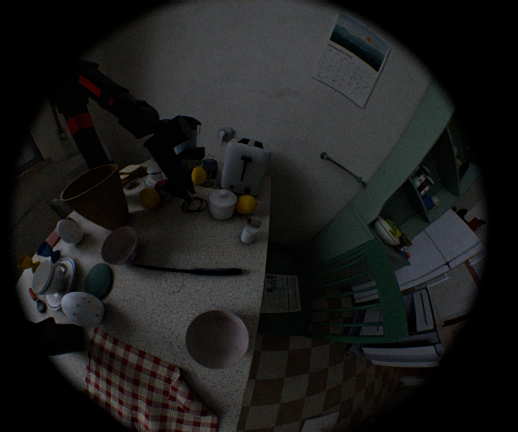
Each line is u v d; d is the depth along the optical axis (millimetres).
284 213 855
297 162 550
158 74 203
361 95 183
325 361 460
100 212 126
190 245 248
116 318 92
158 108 364
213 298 187
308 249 992
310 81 228
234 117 424
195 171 355
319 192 654
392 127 207
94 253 138
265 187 526
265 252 288
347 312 810
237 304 190
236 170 340
